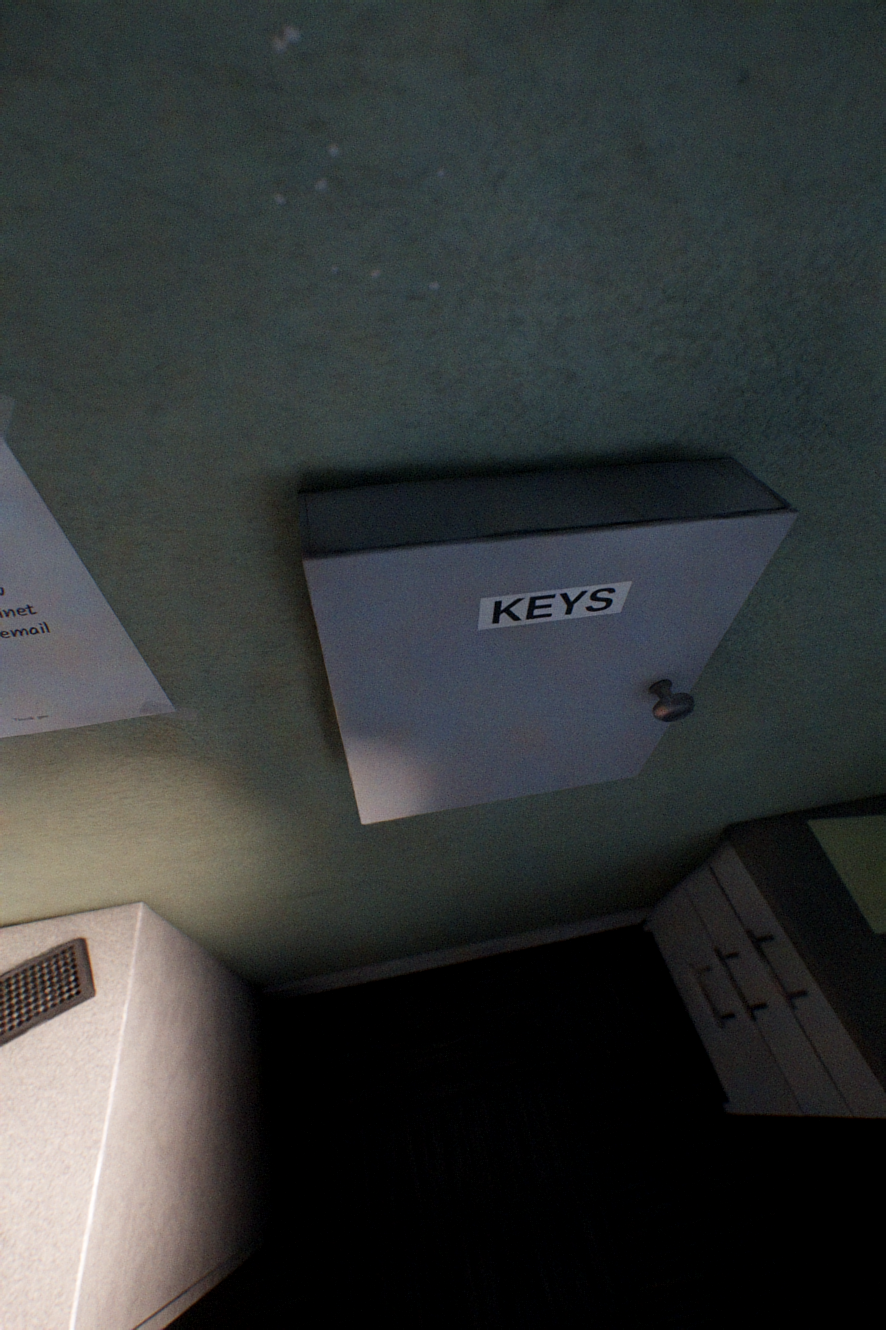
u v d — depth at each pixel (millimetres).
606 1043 1413
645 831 1010
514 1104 1325
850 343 345
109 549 353
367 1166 1246
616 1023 1443
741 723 738
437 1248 1165
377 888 959
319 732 558
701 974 1295
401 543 310
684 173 261
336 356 292
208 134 221
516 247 270
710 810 993
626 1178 1242
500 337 301
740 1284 1143
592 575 348
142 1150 701
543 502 342
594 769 571
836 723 803
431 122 231
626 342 317
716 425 372
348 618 335
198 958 985
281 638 446
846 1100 919
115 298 254
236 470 330
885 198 287
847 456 415
